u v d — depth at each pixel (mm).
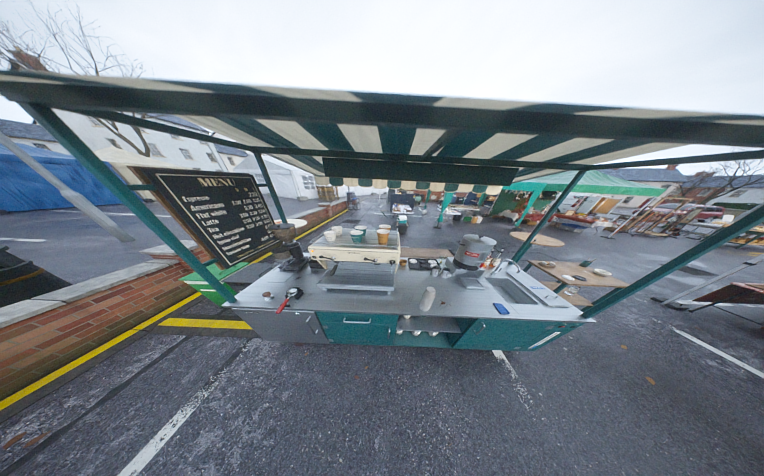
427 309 976
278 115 394
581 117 384
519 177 1500
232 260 962
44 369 1115
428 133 745
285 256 1224
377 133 772
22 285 1398
